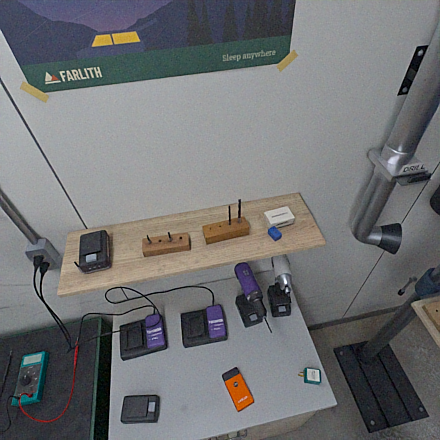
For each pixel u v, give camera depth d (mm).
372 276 1633
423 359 1921
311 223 920
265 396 1024
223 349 1132
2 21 532
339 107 804
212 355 1119
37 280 1079
